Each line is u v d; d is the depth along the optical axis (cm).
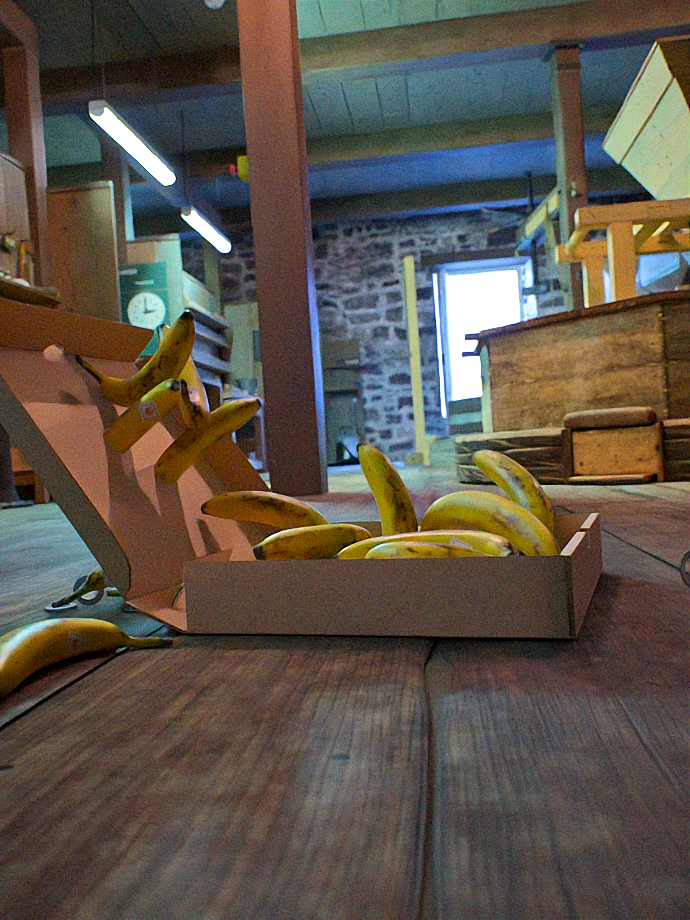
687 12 580.7
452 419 703.9
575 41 589.7
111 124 511.2
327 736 48.3
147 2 553.4
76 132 757.2
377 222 1093.3
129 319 655.4
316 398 334.6
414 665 63.0
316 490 333.0
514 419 322.1
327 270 1102.0
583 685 55.1
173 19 576.4
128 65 628.7
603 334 289.0
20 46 510.5
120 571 80.6
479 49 597.9
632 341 280.4
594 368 292.6
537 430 297.7
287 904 30.5
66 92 634.8
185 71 623.6
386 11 584.2
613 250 325.1
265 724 51.3
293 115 331.4
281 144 332.2
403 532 90.4
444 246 1083.6
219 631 77.8
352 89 705.2
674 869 31.2
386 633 72.1
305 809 38.5
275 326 333.8
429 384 1088.7
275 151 332.6
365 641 71.4
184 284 820.4
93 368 106.5
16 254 494.0
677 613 74.7
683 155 339.5
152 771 44.7
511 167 933.5
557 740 45.3
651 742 44.1
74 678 66.1
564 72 594.1
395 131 796.6
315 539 87.9
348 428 1098.6
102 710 56.6
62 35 588.2
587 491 247.1
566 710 50.3
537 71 695.5
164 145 801.2
